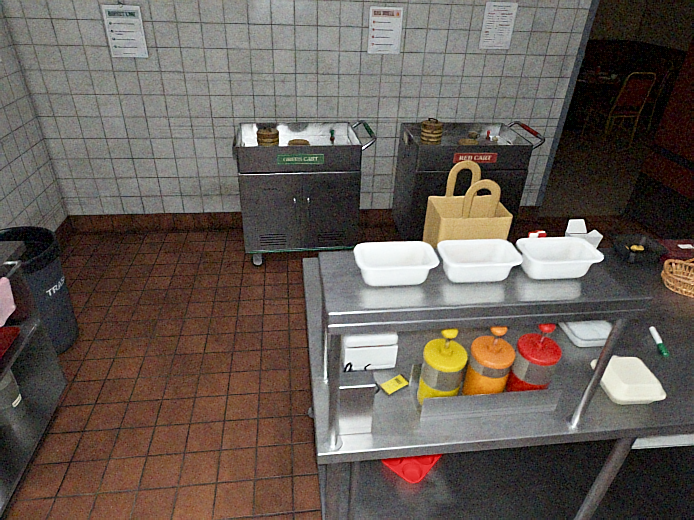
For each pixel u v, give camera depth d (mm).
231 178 3602
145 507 1851
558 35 3324
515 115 3605
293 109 3379
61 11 2891
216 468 2005
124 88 3169
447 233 1565
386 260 1057
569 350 1453
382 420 1201
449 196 1690
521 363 1293
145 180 3529
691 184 3614
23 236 2499
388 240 3759
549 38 3328
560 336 1509
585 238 1930
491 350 1159
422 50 3268
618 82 6042
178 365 2510
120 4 2906
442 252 1022
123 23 2950
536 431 1189
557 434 1185
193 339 2688
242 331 2762
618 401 1260
